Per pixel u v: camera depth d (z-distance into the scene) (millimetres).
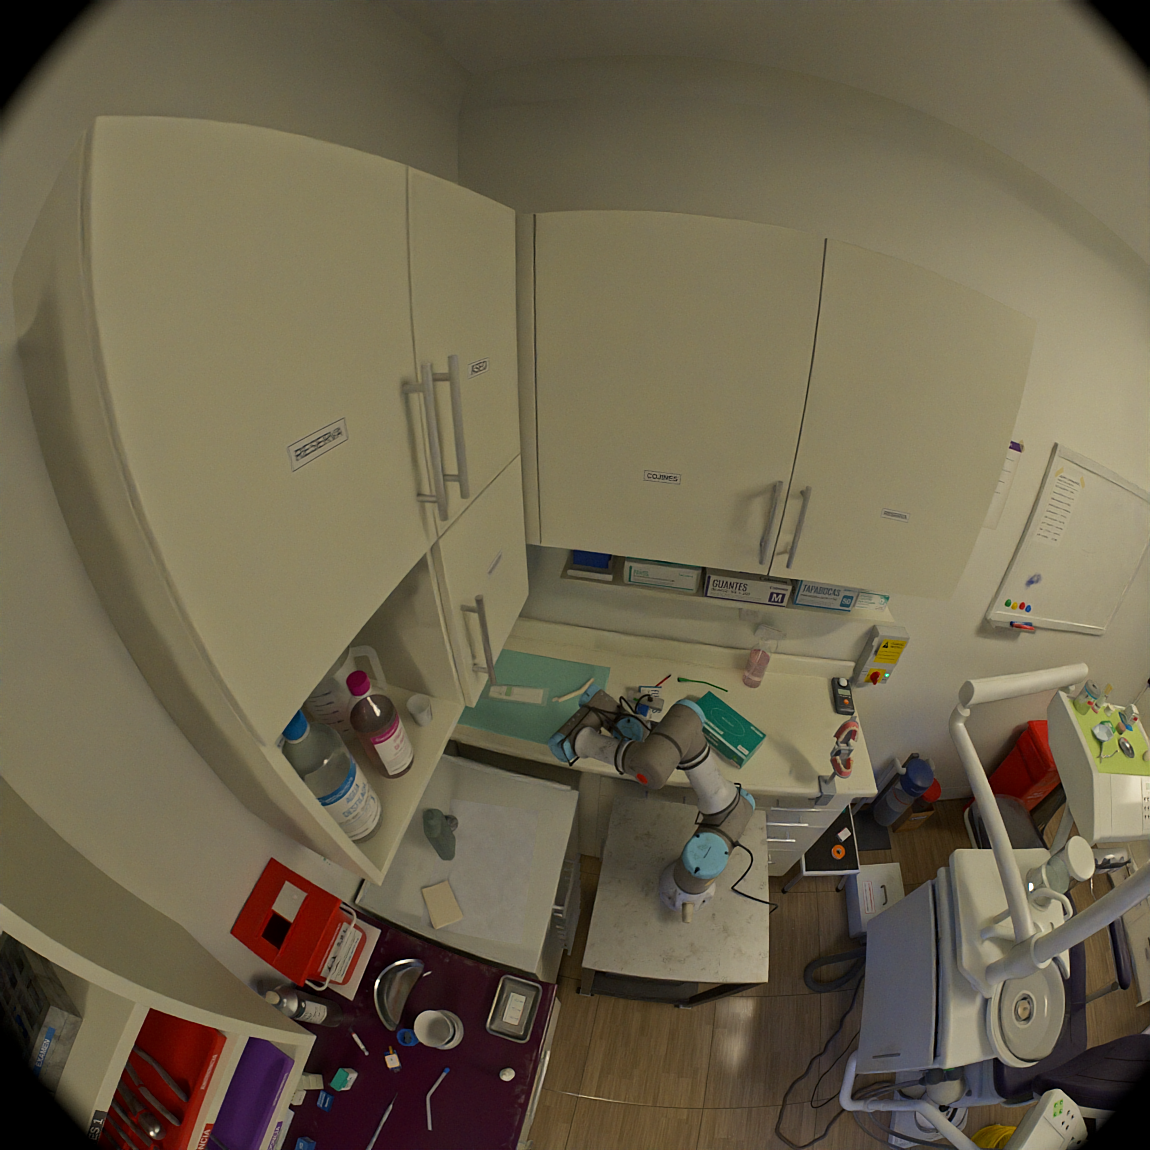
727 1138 634
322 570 329
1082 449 732
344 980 486
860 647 1298
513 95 671
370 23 316
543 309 696
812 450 727
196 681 248
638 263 625
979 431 605
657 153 721
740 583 1102
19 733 142
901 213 644
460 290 476
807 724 1197
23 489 156
